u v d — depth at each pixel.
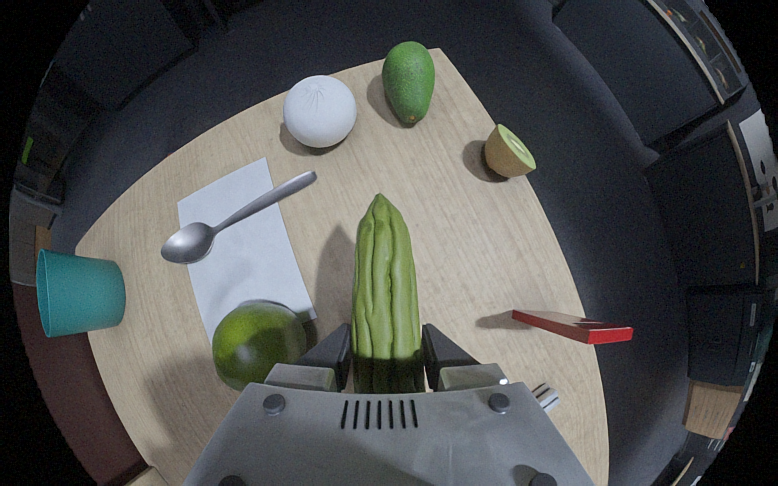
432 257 0.203
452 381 0.066
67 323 0.075
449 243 0.206
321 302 0.191
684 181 0.786
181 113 0.915
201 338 0.175
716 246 0.620
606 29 0.899
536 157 1.002
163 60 0.842
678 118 0.753
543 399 0.171
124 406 0.141
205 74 0.963
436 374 0.082
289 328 0.143
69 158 0.788
